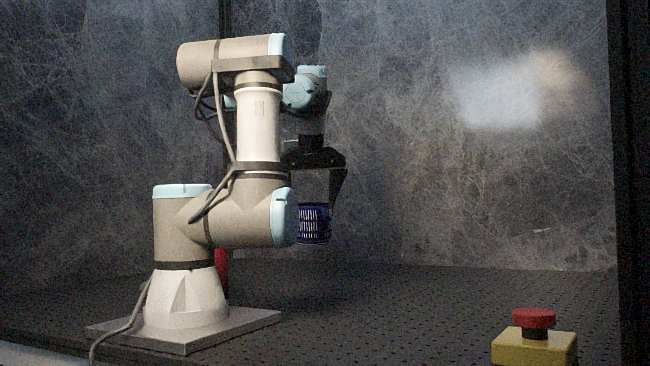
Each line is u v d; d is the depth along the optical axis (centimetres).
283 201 77.9
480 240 139.4
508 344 51.7
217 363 66.3
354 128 158.7
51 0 132.3
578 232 127.3
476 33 139.8
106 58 144.9
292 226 80.2
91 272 138.6
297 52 169.3
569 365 49.8
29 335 86.0
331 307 96.7
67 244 133.4
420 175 148.0
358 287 116.1
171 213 79.8
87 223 138.2
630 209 42.3
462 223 141.9
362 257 157.4
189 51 83.5
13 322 93.0
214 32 180.6
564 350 49.1
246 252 180.3
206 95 88.3
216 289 81.9
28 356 88.1
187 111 168.9
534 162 132.4
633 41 42.7
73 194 135.3
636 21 42.0
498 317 85.0
